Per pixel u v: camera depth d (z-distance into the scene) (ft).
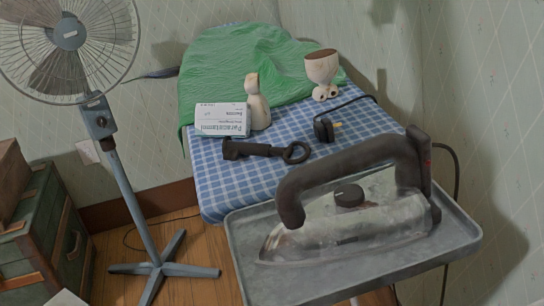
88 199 6.670
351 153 1.762
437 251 1.800
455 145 2.516
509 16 1.783
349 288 1.657
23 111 5.855
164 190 6.894
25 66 5.608
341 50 4.011
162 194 6.917
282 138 2.633
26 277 4.678
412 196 1.832
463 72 2.239
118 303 5.618
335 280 1.774
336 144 2.473
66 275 5.152
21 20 3.910
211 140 2.766
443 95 2.499
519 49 1.781
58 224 5.376
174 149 6.645
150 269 5.876
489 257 2.447
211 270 5.745
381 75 3.290
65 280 5.077
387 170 2.012
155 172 6.738
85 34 4.082
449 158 2.625
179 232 6.508
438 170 2.805
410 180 1.868
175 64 6.087
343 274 1.793
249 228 2.138
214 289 5.570
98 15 4.250
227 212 2.178
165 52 5.982
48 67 4.106
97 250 6.600
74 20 3.986
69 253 5.335
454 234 1.861
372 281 1.671
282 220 1.824
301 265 1.859
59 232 5.275
